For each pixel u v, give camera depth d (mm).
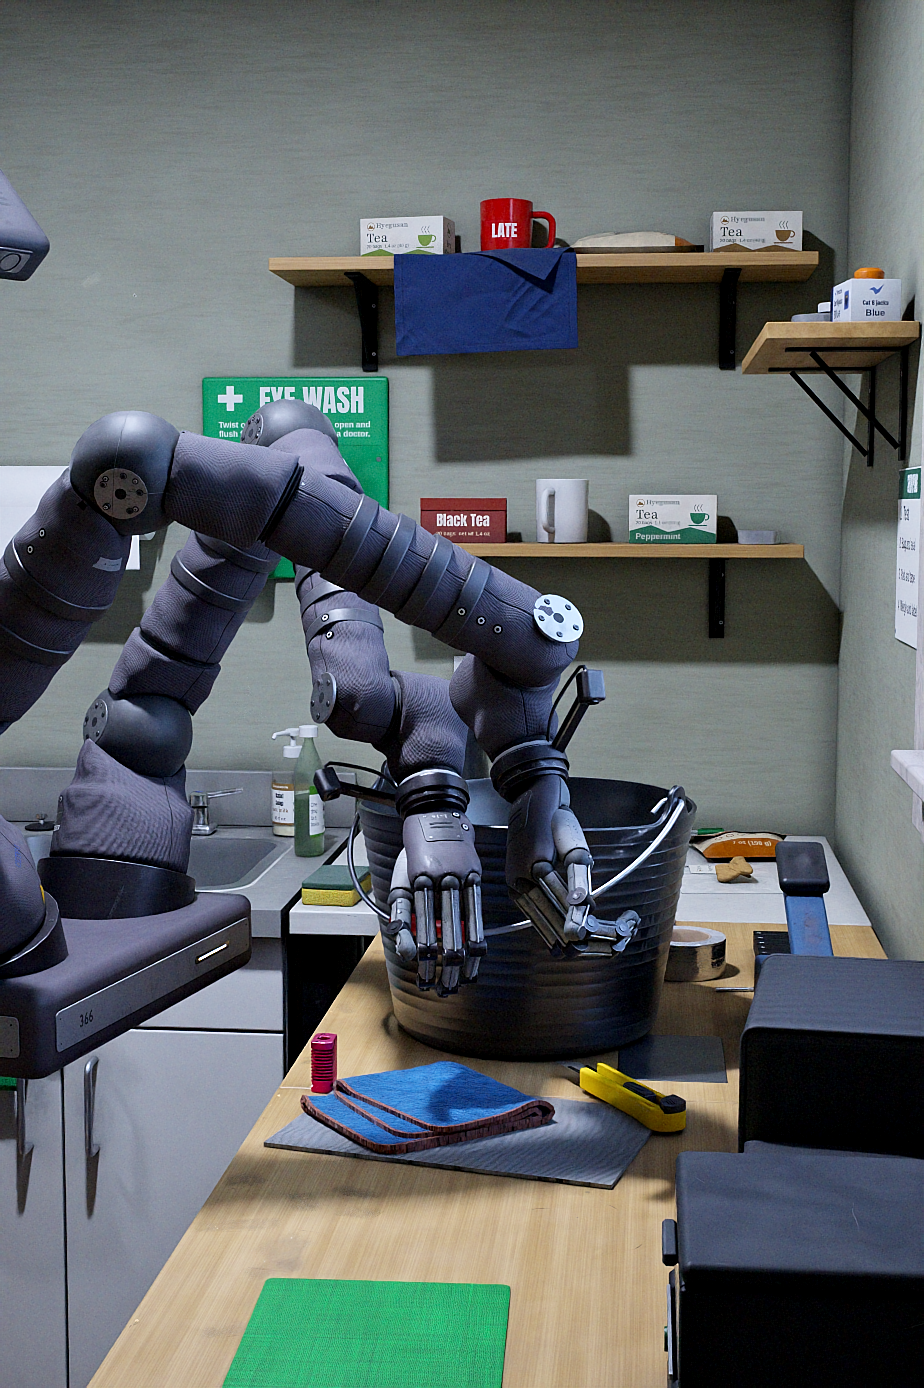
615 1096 1603
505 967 1724
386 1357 1137
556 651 1523
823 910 1760
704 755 2982
